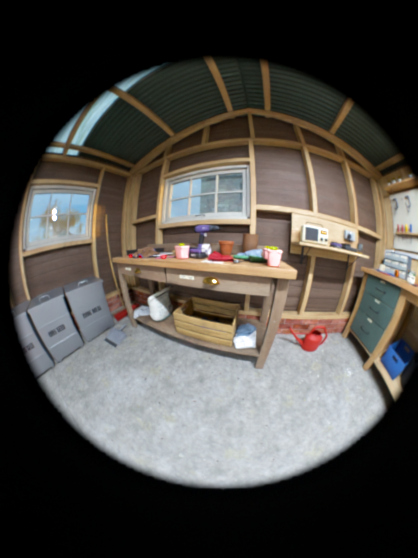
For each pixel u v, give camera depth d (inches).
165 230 54.82
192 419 13.85
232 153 38.04
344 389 11.83
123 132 17.22
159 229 52.35
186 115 23.96
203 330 33.83
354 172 21.13
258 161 36.37
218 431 11.10
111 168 32.03
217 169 40.56
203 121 29.55
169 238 55.20
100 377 14.71
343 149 16.37
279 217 40.91
